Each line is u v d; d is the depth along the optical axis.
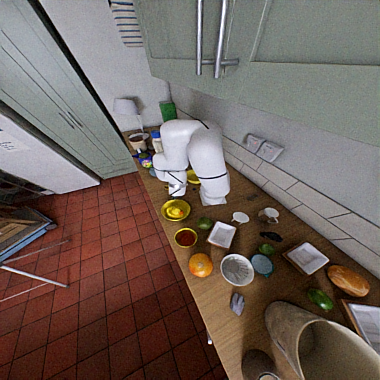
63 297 1.037
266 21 0.159
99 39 0.785
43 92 0.981
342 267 0.423
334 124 0.146
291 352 0.249
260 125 0.541
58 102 1.059
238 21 0.179
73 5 0.666
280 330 0.295
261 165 0.631
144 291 1.051
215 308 0.388
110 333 0.896
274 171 0.581
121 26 0.464
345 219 0.426
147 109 1.221
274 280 0.432
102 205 1.664
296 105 0.168
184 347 0.846
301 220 0.580
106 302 1.009
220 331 0.356
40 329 0.918
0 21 0.705
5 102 0.954
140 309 0.977
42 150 1.224
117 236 1.375
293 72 0.155
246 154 0.686
